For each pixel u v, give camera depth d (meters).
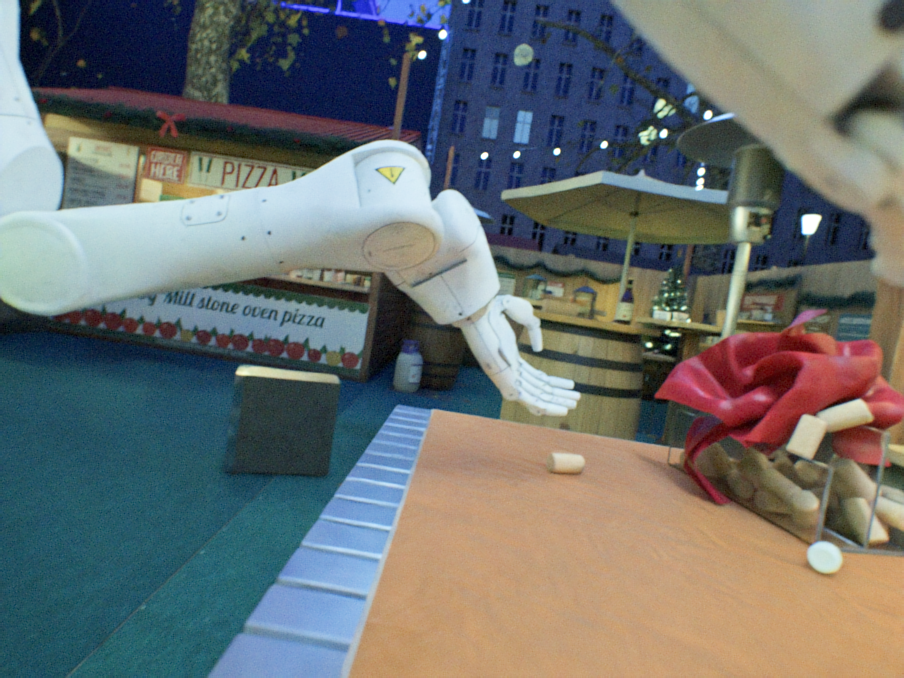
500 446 0.718
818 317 4.775
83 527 1.703
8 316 4.647
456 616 0.313
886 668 0.329
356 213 0.413
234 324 5.055
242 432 2.330
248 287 5.033
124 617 1.317
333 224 0.419
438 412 0.871
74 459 2.223
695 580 0.408
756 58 0.081
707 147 2.800
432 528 0.429
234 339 5.063
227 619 1.370
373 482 0.516
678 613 0.355
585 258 12.058
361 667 0.259
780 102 0.084
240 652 0.257
